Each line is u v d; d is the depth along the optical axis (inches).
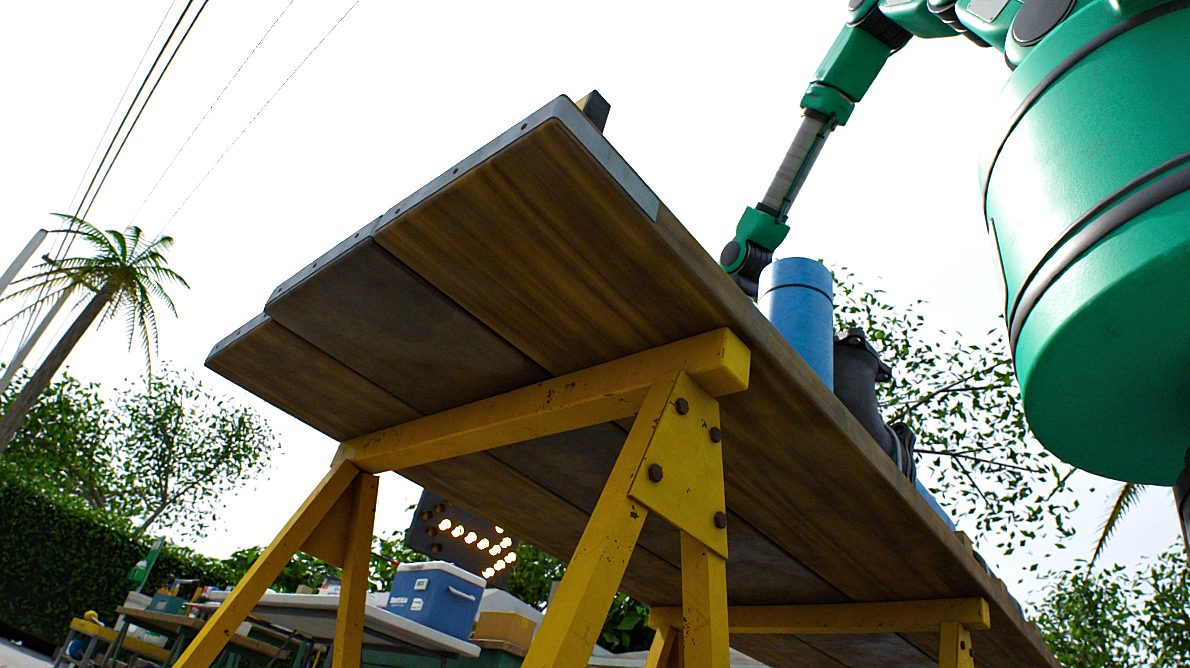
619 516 21.16
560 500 45.61
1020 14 26.49
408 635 105.45
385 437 40.40
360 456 41.24
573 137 20.58
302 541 38.14
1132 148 15.27
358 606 39.66
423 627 103.58
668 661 61.72
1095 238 15.40
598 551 20.25
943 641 45.23
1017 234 19.11
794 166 47.88
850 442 31.89
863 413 47.83
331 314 31.42
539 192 22.36
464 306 28.73
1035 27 25.27
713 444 26.18
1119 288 14.38
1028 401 18.42
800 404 29.91
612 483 22.64
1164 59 15.51
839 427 31.13
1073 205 16.53
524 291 27.02
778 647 69.27
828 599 52.51
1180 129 14.33
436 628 106.76
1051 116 18.32
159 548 231.33
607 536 20.57
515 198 22.81
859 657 67.11
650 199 23.10
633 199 22.30
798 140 47.78
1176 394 16.79
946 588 45.91
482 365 32.58
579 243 24.03
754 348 27.16
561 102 20.58
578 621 18.70
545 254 24.89
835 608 52.57
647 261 24.12
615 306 26.66
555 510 47.43
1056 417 18.74
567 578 20.10
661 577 55.87
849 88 46.00
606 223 22.94
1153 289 14.07
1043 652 57.56
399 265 27.32
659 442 23.49
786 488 37.24
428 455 38.24
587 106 22.73
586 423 31.14
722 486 25.90
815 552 44.49
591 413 30.24
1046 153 18.15
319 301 30.69
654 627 63.07
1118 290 14.41
